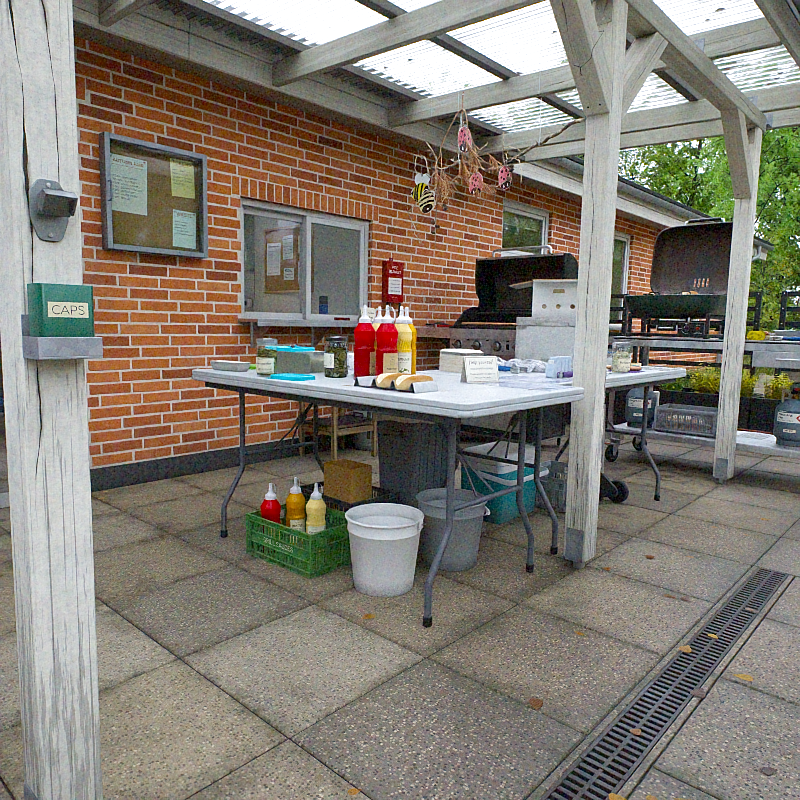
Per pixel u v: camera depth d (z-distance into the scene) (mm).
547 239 6929
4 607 2094
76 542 1027
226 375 2601
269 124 4119
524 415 2327
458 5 2725
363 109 4175
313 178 4425
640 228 8627
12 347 965
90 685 1067
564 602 2215
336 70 3686
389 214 5015
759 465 4522
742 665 1822
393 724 1523
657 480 3532
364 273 4937
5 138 918
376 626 2014
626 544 2821
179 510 3192
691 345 4106
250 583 2323
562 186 6187
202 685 1670
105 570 2417
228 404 4088
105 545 2682
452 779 1343
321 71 3369
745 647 1926
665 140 4403
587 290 2381
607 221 2335
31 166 929
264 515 2591
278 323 4052
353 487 2993
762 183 16019
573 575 2457
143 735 1466
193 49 3272
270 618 2053
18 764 1363
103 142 3311
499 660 1824
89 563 1046
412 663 1800
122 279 3511
